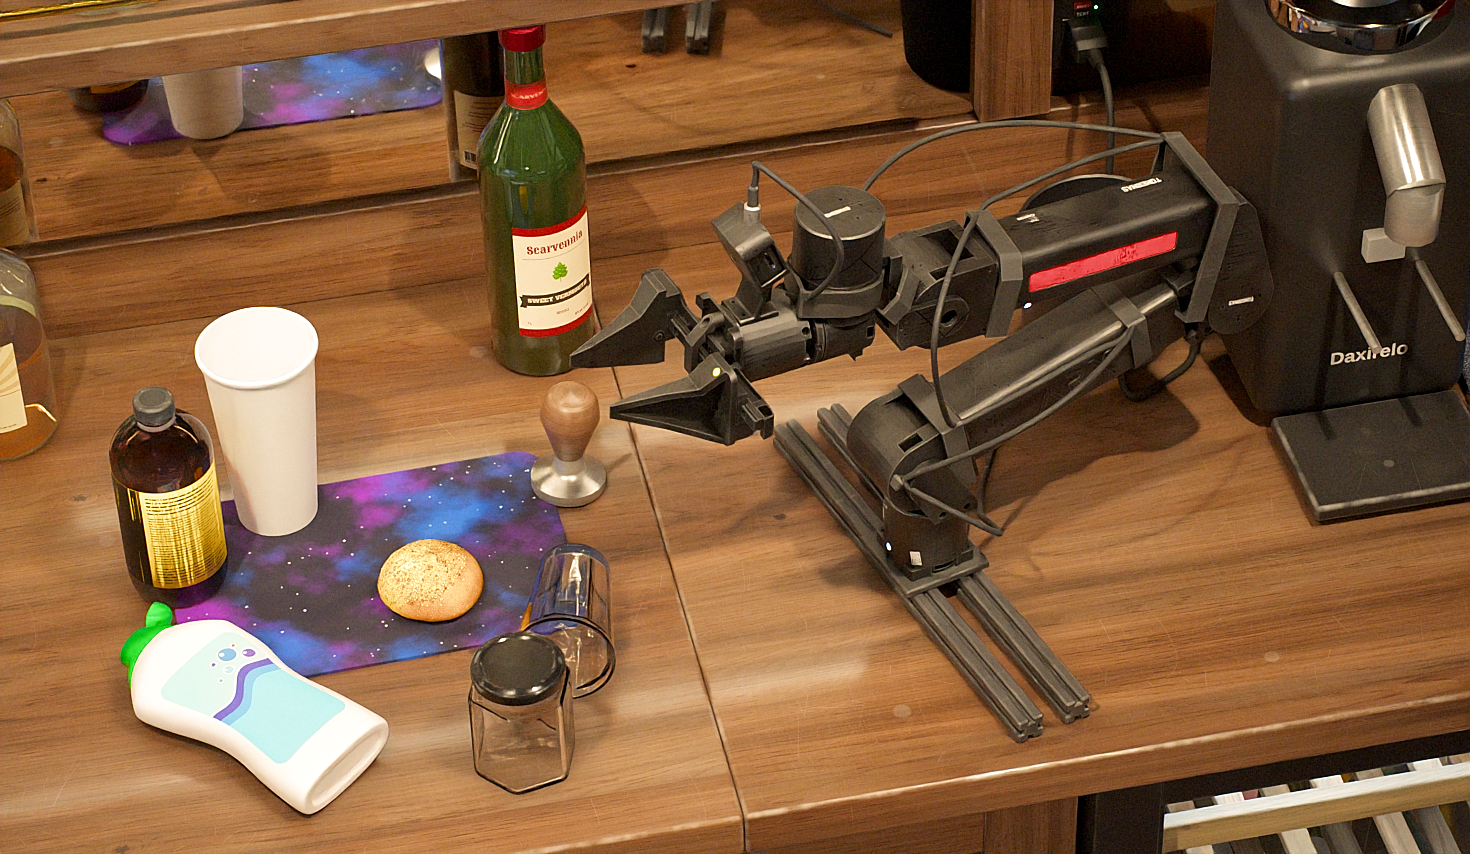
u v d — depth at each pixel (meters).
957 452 2.724
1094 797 2.779
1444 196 2.835
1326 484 2.877
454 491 2.921
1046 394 2.748
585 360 2.593
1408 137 2.744
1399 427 2.925
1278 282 2.859
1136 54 3.149
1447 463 2.893
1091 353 2.729
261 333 2.851
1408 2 2.766
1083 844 2.839
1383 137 2.752
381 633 2.804
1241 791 2.809
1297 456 2.902
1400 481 2.878
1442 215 2.846
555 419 2.863
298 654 2.789
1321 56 2.765
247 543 2.881
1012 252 2.657
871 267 2.588
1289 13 2.776
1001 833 2.777
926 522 2.768
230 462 2.847
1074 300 2.774
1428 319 2.909
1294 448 2.909
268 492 2.854
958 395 2.740
